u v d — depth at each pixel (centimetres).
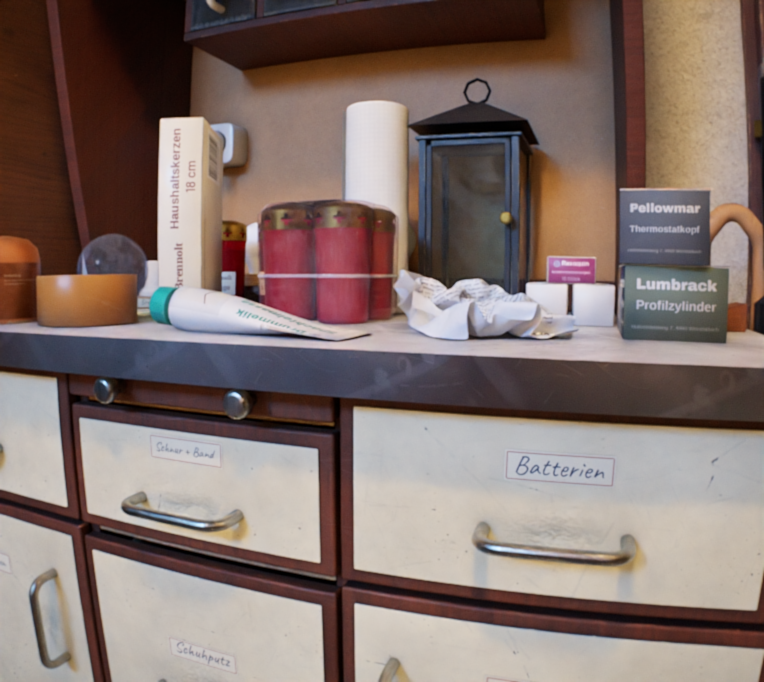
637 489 38.9
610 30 80.2
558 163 84.6
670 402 35.2
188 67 100.8
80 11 75.6
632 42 54.2
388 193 74.5
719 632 37.9
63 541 56.1
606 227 83.4
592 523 40.0
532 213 86.4
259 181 99.4
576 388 36.9
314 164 96.2
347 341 46.2
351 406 45.0
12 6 81.4
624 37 54.4
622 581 39.7
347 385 41.6
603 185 82.9
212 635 51.1
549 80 83.7
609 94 81.3
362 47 88.9
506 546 38.5
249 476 48.1
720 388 34.1
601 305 60.8
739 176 78.2
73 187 80.3
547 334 50.9
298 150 96.8
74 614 56.9
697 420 37.5
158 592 52.6
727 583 37.4
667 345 44.7
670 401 35.2
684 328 47.3
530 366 37.7
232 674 50.9
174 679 53.3
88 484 54.0
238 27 80.4
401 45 88.0
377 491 44.7
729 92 77.3
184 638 52.3
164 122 58.6
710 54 77.5
